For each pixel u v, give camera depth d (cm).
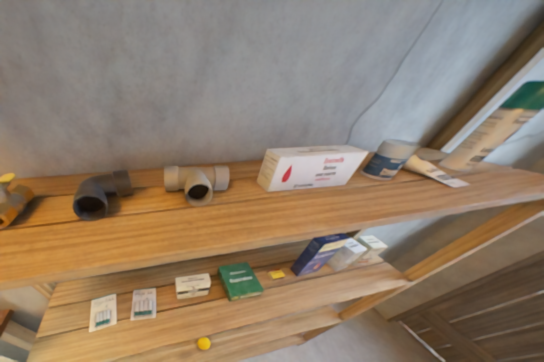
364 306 84.0
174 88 34.0
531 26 40.7
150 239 23.9
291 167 31.6
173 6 27.1
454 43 39.6
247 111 39.8
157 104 35.2
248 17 29.7
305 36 33.0
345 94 42.0
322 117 44.6
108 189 29.4
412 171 42.1
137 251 22.2
